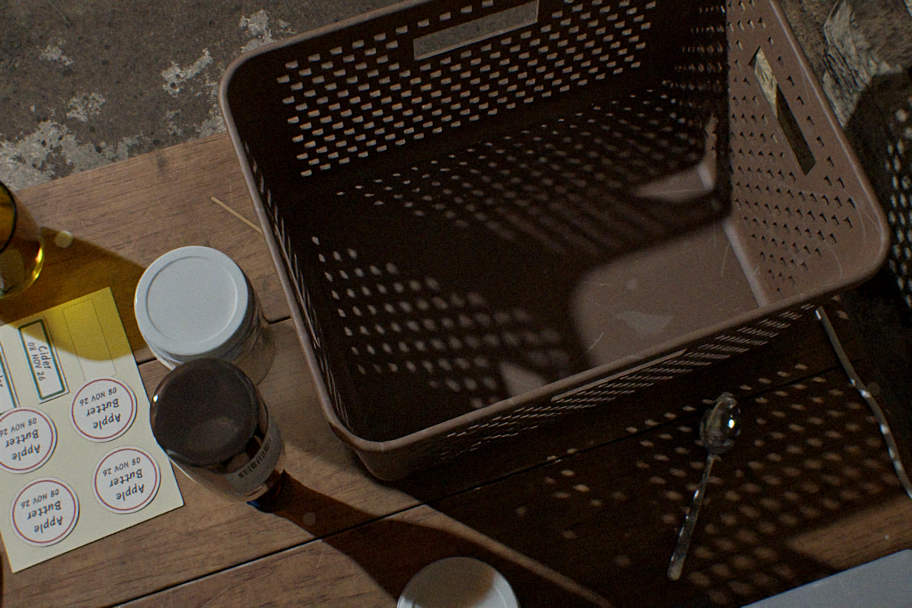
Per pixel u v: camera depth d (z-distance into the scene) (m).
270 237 0.721
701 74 0.905
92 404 0.879
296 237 0.919
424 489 0.869
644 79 0.966
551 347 0.900
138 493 0.861
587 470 0.877
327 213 0.927
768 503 0.873
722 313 0.912
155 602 0.841
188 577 0.847
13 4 1.833
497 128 0.950
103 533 0.853
